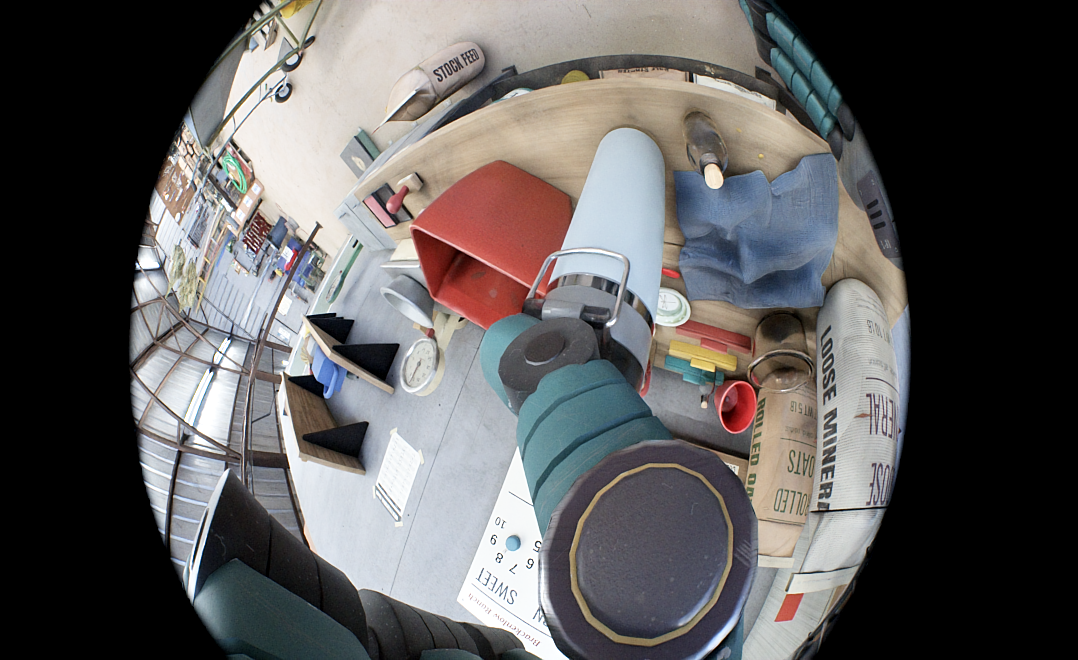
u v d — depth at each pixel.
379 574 0.690
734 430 0.389
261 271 4.811
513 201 0.267
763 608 0.184
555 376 0.058
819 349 0.136
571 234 0.155
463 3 0.438
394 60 0.721
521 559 0.551
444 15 0.493
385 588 0.655
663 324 0.410
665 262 0.321
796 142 0.061
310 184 2.113
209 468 0.875
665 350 0.519
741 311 0.290
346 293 1.792
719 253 0.236
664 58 0.351
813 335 0.187
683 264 0.276
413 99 0.567
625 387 0.052
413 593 0.616
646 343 0.125
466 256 0.415
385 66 0.752
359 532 0.806
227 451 1.267
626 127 0.176
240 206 2.056
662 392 0.591
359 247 1.704
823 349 0.125
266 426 2.644
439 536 0.679
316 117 1.081
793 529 0.157
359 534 0.802
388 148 1.297
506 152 0.287
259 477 1.679
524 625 0.461
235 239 3.434
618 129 0.181
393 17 0.457
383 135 1.278
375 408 1.033
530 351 0.072
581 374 0.056
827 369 0.111
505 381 0.067
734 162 0.141
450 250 0.365
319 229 3.487
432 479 0.772
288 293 6.061
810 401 0.213
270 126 1.042
